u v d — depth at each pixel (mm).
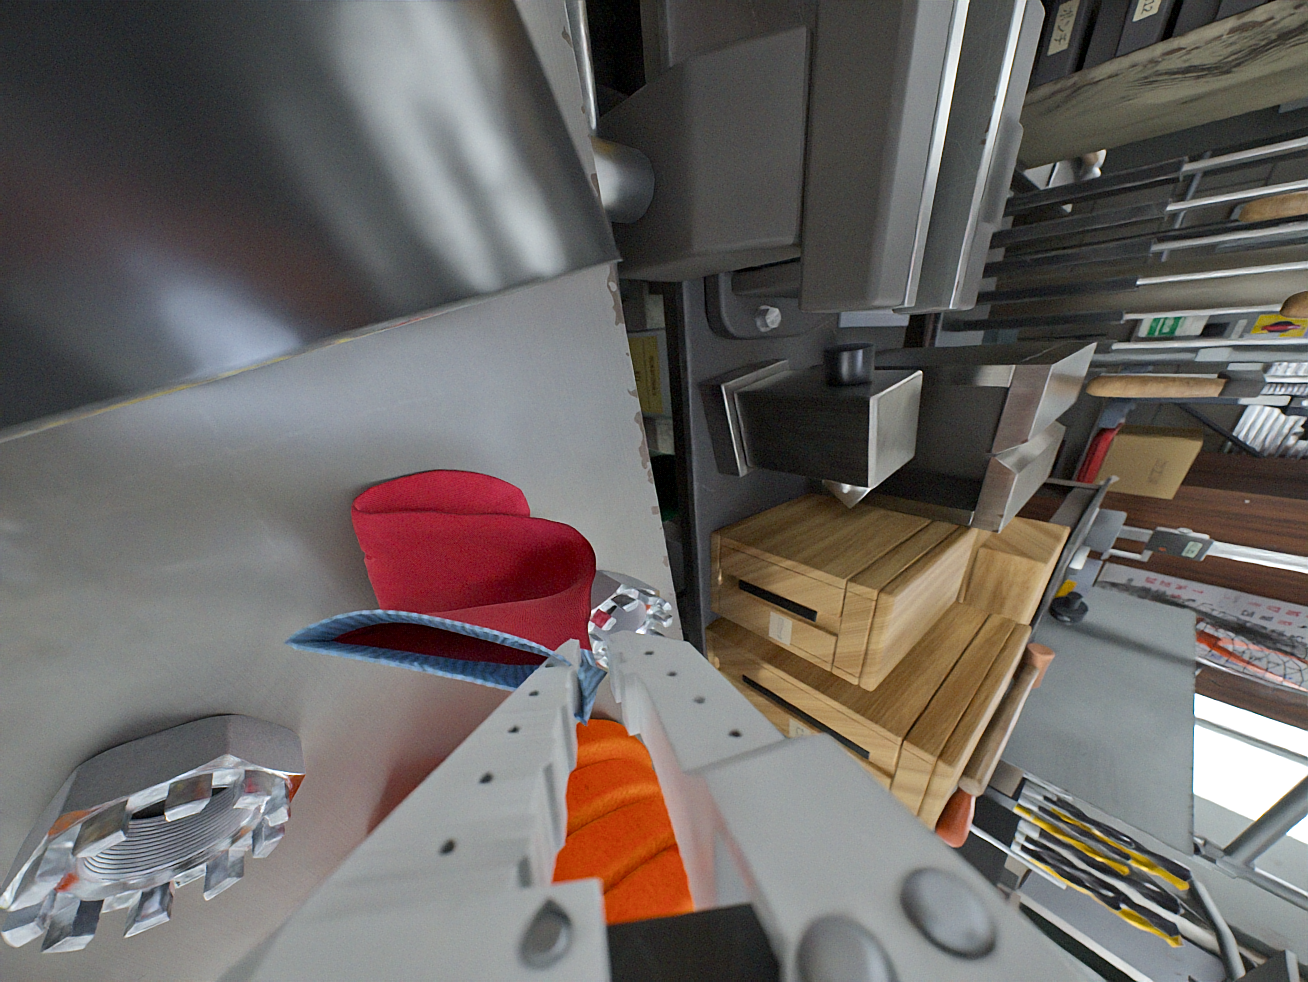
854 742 380
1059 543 495
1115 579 1476
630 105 188
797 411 315
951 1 142
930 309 229
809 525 442
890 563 357
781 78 158
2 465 89
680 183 185
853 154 155
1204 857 1174
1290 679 1272
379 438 132
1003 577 495
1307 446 1457
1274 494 1180
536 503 175
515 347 150
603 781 197
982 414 441
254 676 130
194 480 108
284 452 118
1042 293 555
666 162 186
